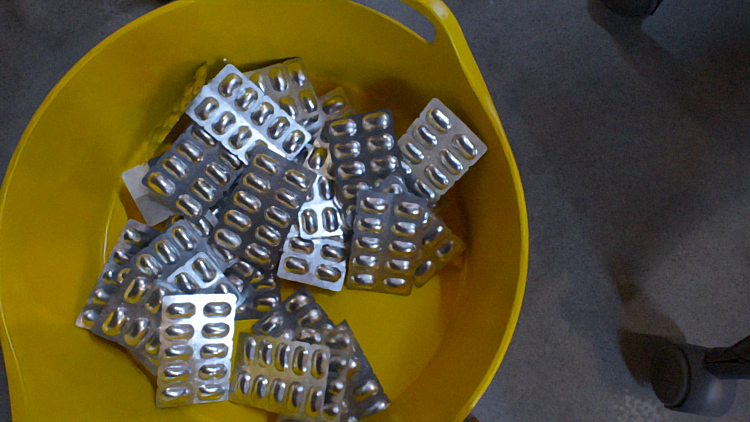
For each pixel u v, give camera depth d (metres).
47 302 0.423
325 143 0.506
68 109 0.424
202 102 0.468
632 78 0.540
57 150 0.432
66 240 0.458
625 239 0.510
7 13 0.557
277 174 0.479
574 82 0.539
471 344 0.421
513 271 0.390
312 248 0.486
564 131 0.530
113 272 0.456
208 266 0.470
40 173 0.422
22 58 0.548
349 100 0.533
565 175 0.522
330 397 0.440
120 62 0.436
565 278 0.504
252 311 0.495
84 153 0.461
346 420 0.472
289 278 0.478
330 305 0.496
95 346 0.454
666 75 0.540
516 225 0.393
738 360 0.398
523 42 0.548
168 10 0.420
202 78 0.459
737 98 0.535
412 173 0.468
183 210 0.470
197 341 0.464
